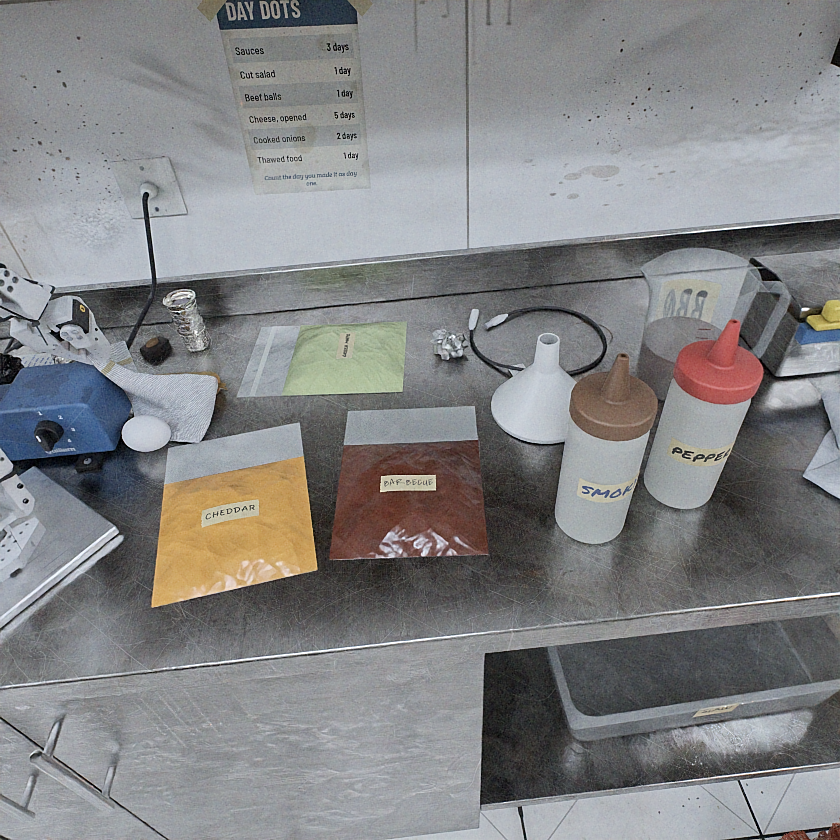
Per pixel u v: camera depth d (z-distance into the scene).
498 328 0.884
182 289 0.850
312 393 0.799
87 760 0.712
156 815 0.870
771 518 0.619
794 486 0.647
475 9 0.716
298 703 0.657
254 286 0.915
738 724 1.092
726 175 0.883
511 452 0.705
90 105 0.748
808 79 0.803
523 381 0.715
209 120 0.772
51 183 0.807
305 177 0.830
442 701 0.687
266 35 0.714
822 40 0.772
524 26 0.732
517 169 0.850
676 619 0.559
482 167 0.843
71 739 0.668
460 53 0.746
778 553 0.589
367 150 0.813
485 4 0.713
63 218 0.840
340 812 0.940
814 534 0.602
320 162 0.818
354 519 0.630
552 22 0.732
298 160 0.814
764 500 0.636
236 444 0.740
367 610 0.569
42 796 0.778
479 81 0.769
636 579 0.577
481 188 0.864
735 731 1.084
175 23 0.699
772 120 0.835
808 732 1.076
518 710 1.130
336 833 1.018
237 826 0.941
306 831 0.994
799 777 1.236
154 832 0.927
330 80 0.752
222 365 0.857
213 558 0.599
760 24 0.753
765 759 1.049
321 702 0.660
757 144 0.856
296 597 0.583
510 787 1.040
